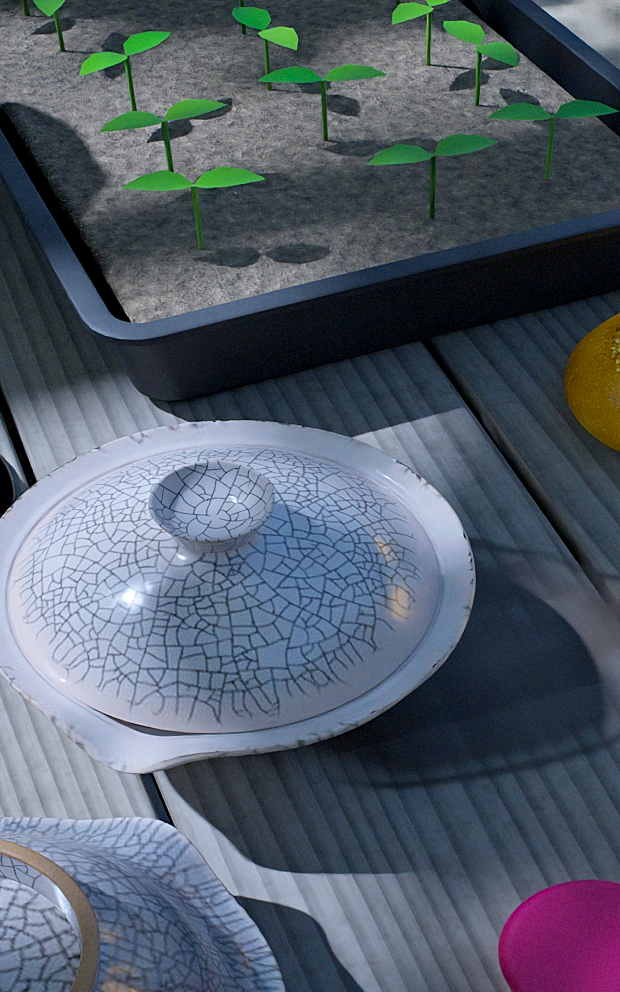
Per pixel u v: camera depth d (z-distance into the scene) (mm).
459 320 492
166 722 340
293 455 386
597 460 461
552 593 426
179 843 330
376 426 474
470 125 522
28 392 490
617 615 418
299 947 353
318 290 446
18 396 489
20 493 459
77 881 293
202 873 329
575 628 415
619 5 2284
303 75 496
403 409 479
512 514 447
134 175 507
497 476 458
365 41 565
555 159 506
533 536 441
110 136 524
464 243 475
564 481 455
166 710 339
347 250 474
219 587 344
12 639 359
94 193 500
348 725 335
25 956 278
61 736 397
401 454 465
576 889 333
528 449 465
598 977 318
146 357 452
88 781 388
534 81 541
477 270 469
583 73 537
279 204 492
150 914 295
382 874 366
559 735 391
